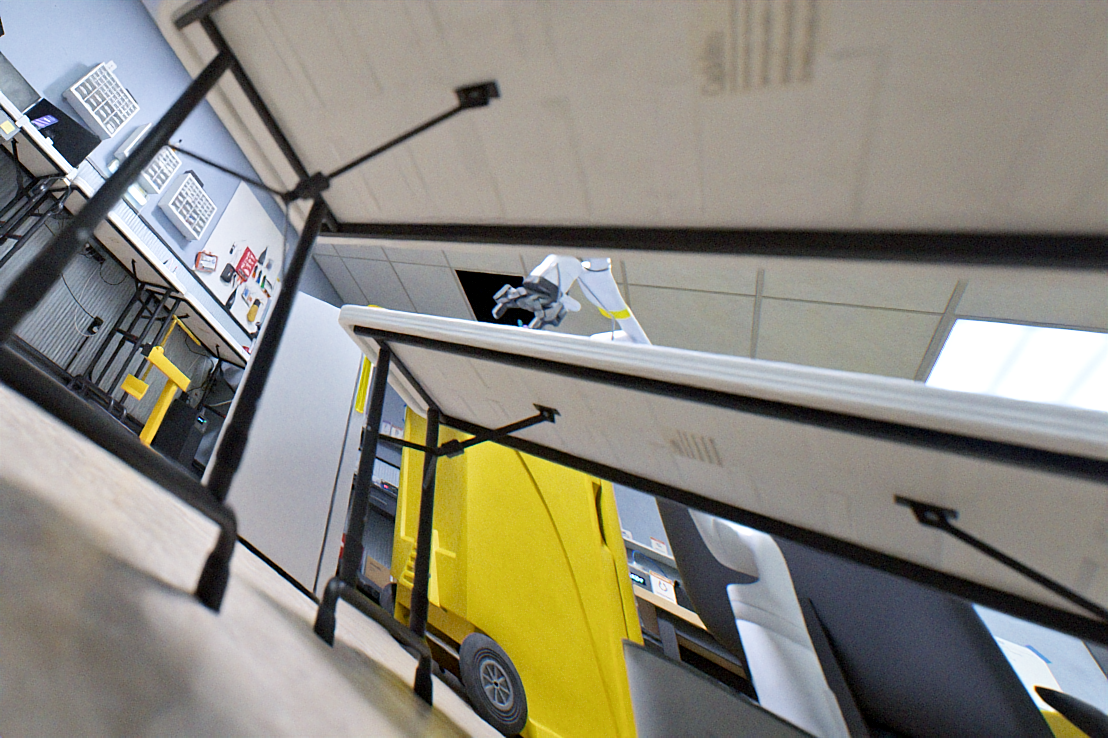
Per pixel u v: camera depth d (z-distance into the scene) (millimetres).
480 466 1648
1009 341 2018
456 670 1681
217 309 3580
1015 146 288
